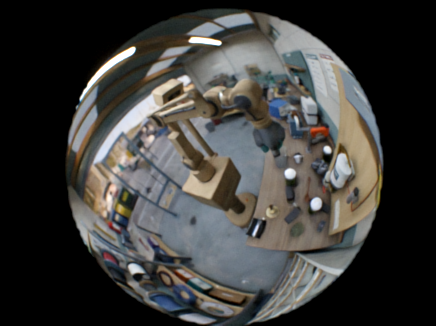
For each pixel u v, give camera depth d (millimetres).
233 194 960
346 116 182
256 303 412
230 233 1504
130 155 1385
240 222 1306
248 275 932
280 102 1096
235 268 1085
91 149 757
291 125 834
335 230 252
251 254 1159
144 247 969
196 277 919
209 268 1198
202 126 4387
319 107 735
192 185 880
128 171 7927
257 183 1837
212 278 1045
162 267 782
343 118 219
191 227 1842
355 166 175
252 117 247
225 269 1118
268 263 959
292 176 606
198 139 840
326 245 285
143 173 4796
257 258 1082
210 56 2070
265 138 292
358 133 116
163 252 1266
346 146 253
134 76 1027
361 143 107
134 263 468
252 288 727
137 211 3061
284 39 356
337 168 253
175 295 389
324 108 605
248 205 1406
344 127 235
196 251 1484
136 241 1099
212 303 323
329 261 86
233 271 1057
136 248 988
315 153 706
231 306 268
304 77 732
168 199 2108
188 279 820
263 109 237
